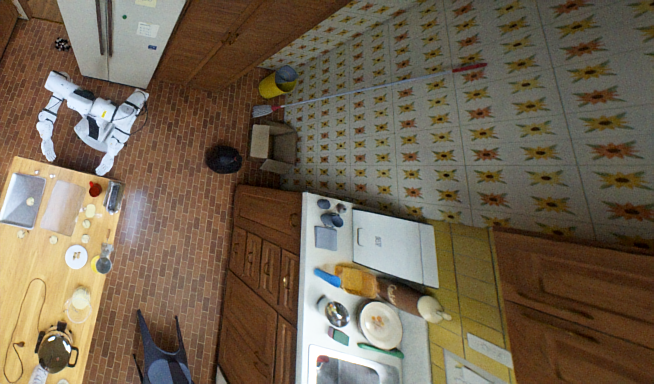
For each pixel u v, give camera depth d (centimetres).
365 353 112.9
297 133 214.6
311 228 127.0
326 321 116.2
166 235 209.9
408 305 104.8
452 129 115.1
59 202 130.8
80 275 121.6
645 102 73.7
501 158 98.4
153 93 244.5
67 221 126.7
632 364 56.6
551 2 95.5
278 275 141.5
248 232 178.7
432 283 104.3
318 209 129.5
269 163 200.2
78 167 225.4
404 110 136.7
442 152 116.6
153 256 205.7
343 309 113.2
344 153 166.2
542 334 68.3
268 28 132.3
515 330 72.6
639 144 73.1
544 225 85.4
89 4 127.2
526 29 100.1
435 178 116.8
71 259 122.7
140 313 190.9
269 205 163.4
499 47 106.4
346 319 111.5
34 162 136.5
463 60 117.1
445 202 111.4
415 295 104.4
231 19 132.8
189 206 216.1
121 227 211.7
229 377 161.4
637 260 58.7
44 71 251.2
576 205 80.5
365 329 112.3
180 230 210.9
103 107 92.8
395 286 111.1
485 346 90.7
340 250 124.3
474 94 110.6
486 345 90.6
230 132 233.7
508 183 95.2
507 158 96.9
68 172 135.0
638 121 74.0
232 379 158.2
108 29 139.9
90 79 248.7
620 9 81.2
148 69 188.7
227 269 202.9
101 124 127.8
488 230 97.1
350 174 158.5
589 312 62.7
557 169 85.5
